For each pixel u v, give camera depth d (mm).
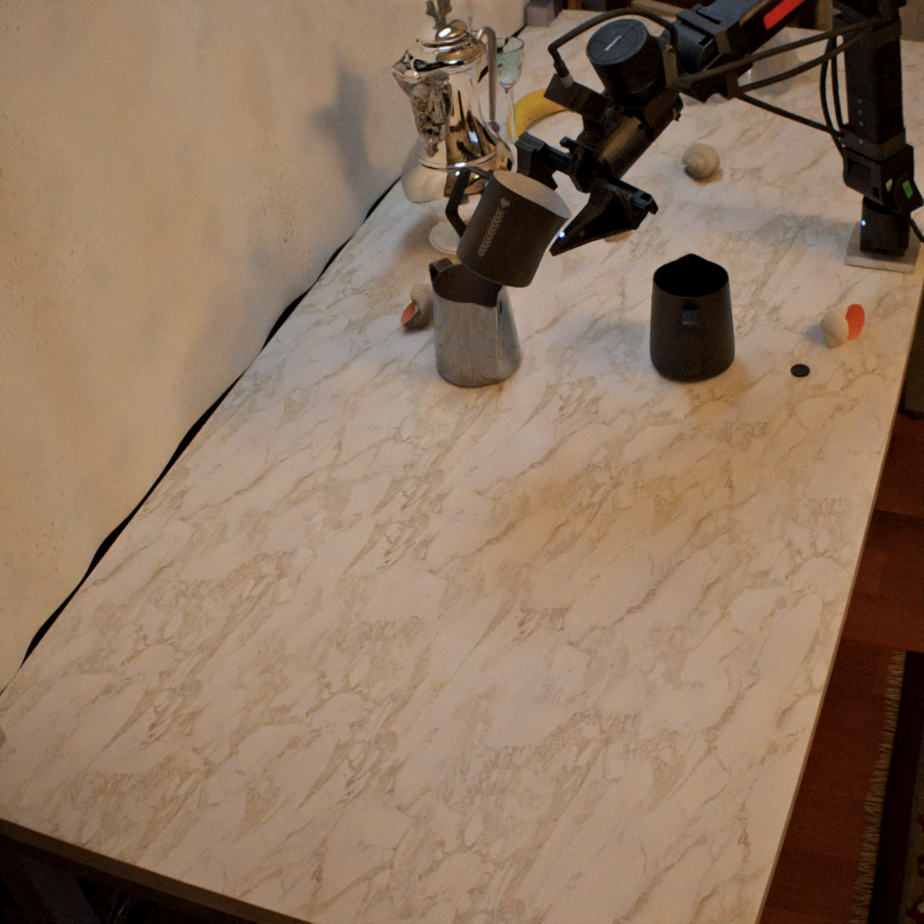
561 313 1686
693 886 1087
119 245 1406
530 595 1347
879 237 1673
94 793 1219
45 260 1290
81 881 1745
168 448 1554
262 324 1698
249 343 1665
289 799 1195
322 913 1105
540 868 1117
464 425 1548
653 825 1136
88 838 1182
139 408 1485
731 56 1348
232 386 1963
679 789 1160
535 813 1159
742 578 1332
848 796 1981
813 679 1230
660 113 1340
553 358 1621
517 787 1181
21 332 1286
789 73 1391
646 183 1894
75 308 1347
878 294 1650
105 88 1330
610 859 1116
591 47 1316
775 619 1288
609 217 1343
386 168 1939
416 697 1267
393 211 1907
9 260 1248
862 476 1418
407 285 1767
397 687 1279
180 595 1397
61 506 1382
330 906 1110
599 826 1142
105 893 1810
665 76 1314
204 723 1269
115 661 1338
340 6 1739
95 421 1412
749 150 1937
